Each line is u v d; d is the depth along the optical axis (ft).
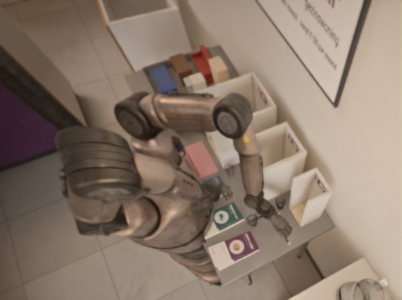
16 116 5.199
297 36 2.149
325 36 1.834
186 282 5.622
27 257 5.581
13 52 4.653
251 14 2.823
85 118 6.742
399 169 1.849
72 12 7.983
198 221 2.879
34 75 5.004
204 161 3.679
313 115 2.627
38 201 5.994
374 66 1.614
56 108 1.542
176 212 2.521
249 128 2.051
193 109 1.951
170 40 4.885
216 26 4.160
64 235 5.781
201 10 4.507
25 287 5.387
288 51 2.479
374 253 2.843
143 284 5.553
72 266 5.580
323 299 2.914
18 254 5.589
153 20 4.485
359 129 2.050
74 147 1.005
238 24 3.290
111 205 1.469
